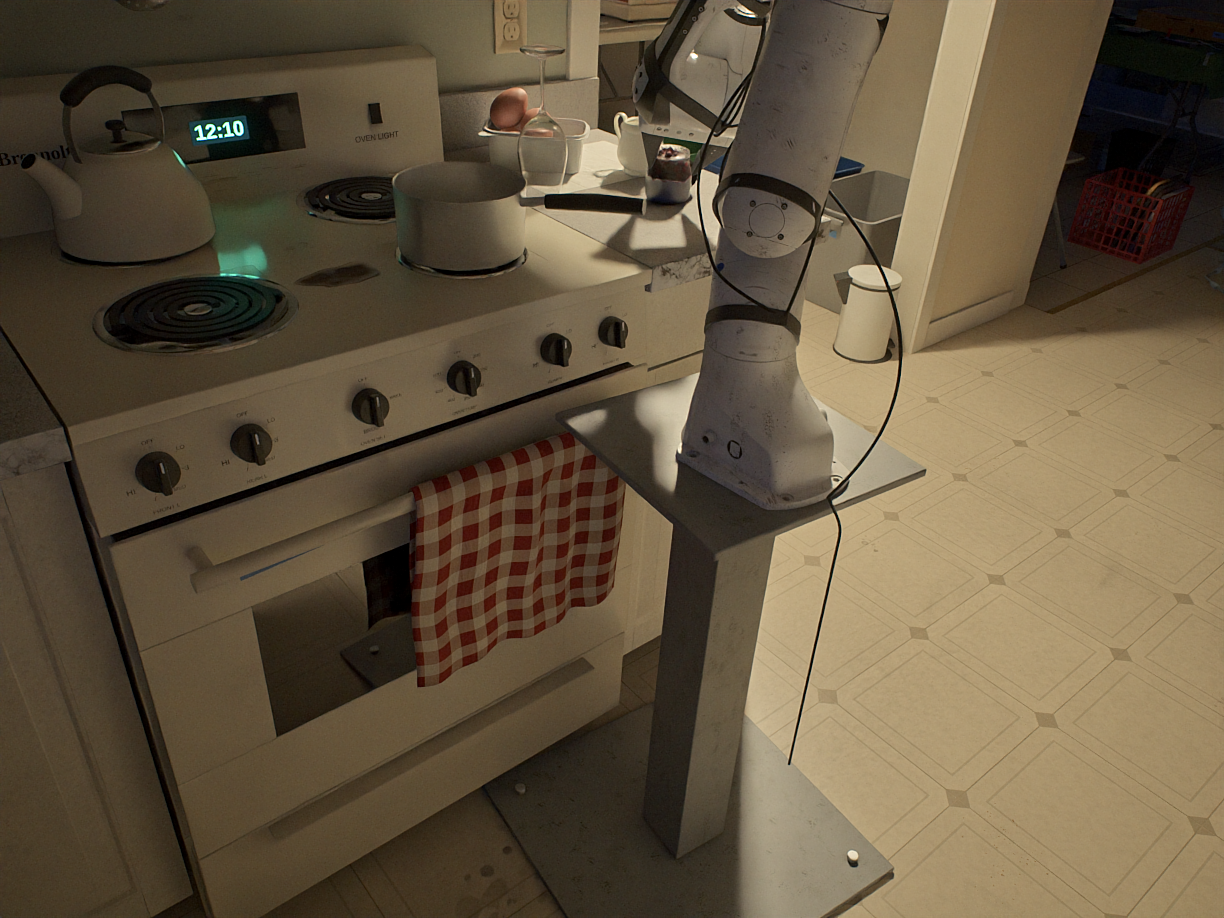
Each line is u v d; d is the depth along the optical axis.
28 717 1.117
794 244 0.987
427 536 1.217
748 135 0.986
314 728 1.341
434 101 1.673
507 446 1.337
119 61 1.411
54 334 1.113
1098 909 1.593
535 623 1.437
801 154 0.966
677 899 1.550
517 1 1.768
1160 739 1.909
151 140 1.287
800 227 0.973
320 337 1.145
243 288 1.229
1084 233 4.416
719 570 1.282
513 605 1.392
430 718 1.492
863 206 3.834
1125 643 2.137
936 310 3.291
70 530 1.048
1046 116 3.185
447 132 1.780
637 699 1.916
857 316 3.136
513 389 1.311
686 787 1.513
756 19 1.284
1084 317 3.634
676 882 1.574
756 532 1.088
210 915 1.441
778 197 0.955
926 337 3.307
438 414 1.246
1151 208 4.078
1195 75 4.387
